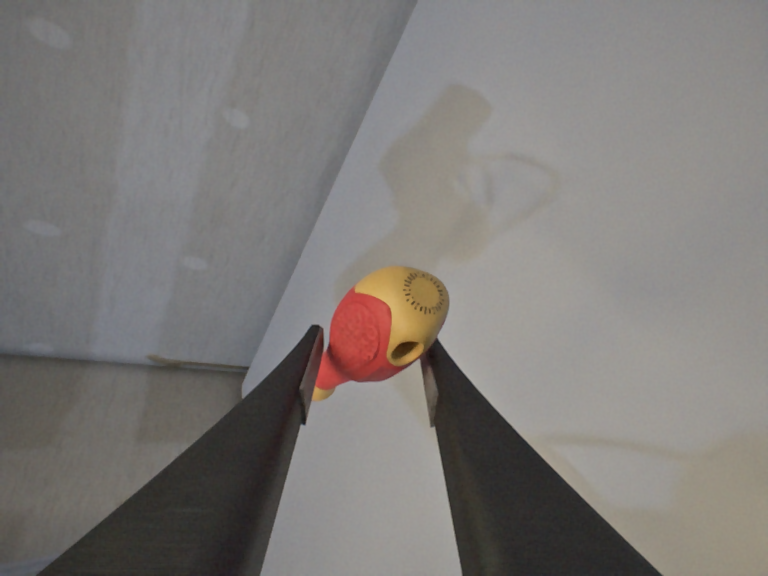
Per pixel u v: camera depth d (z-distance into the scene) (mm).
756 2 243
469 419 82
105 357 1055
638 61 302
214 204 864
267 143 812
